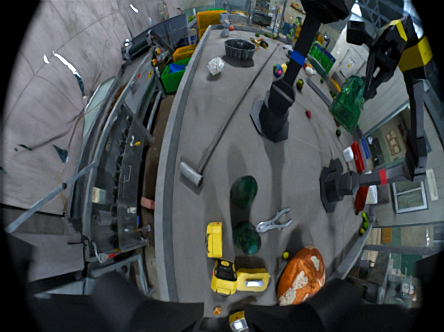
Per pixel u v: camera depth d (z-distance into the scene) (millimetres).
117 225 481
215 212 328
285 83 249
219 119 420
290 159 384
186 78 406
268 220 323
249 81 505
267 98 359
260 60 609
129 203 682
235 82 495
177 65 1226
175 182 348
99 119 579
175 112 344
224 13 554
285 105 311
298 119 450
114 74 889
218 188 348
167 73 1342
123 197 606
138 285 658
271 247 298
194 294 244
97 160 319
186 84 410
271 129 398
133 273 698
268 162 377
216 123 414
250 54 519
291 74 212
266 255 291
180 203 331
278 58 674
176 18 940
